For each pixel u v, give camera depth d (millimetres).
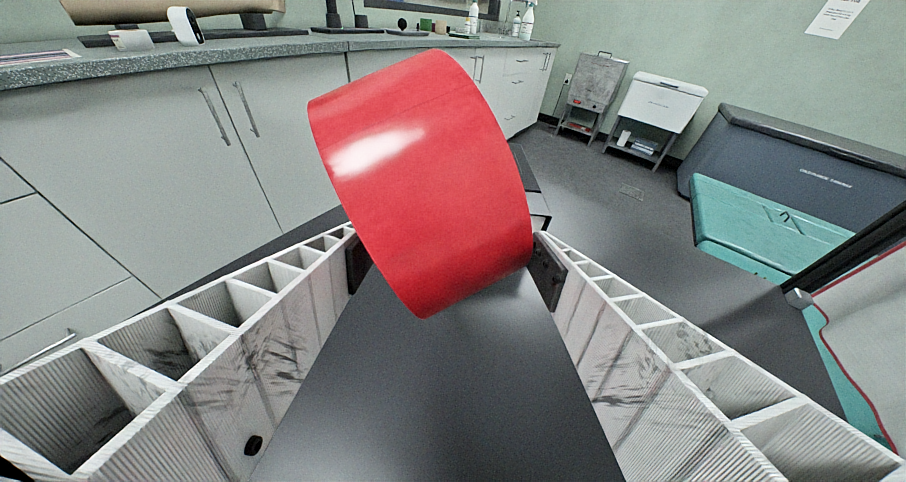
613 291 68
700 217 859
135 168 562
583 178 2185
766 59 1870
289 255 63
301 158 912
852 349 231
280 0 823
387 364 208
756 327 267
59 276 525
